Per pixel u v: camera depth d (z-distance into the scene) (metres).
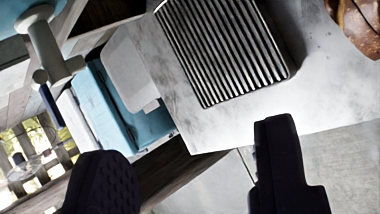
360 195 1.438
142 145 1.961
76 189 0.083
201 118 0.604
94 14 0.529
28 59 0.956
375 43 0.269
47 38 0.319
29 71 1.619
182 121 0.654
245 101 0.502
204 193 2.520
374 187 1.358
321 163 1.553
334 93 0.381
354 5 0.253
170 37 0.534
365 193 1.410
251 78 0.447
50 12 0.322
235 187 2.182
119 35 1.232
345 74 0.358
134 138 1.929
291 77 0.397
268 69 0.417
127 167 0.105
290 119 0.078
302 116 0.433
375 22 0.248
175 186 1.652
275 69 0.407
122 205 0.096
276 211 0.060
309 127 0.432
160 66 0.629
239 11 0.410
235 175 2.124
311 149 1.567
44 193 2.988
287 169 0.067
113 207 0.090
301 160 0.070
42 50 0.316
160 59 0.619
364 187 1.403
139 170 1.568
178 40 0.526
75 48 1.707
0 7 0.267
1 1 0.261
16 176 2.670
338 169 1.486
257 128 0.079
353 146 1.371
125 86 1.358
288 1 0.373
